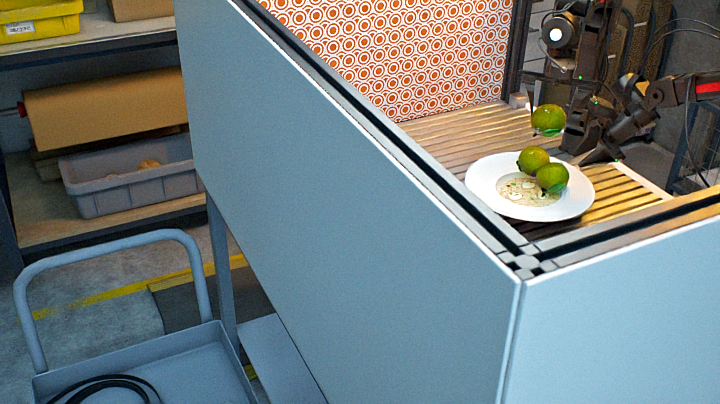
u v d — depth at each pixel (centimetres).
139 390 127.2
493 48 207.9
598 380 73.0
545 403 70.5
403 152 79.2
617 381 75.0
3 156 304.5
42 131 252.9
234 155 140.4
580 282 62.5
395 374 89.4
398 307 83.5
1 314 251.7
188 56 158.0
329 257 102.1
